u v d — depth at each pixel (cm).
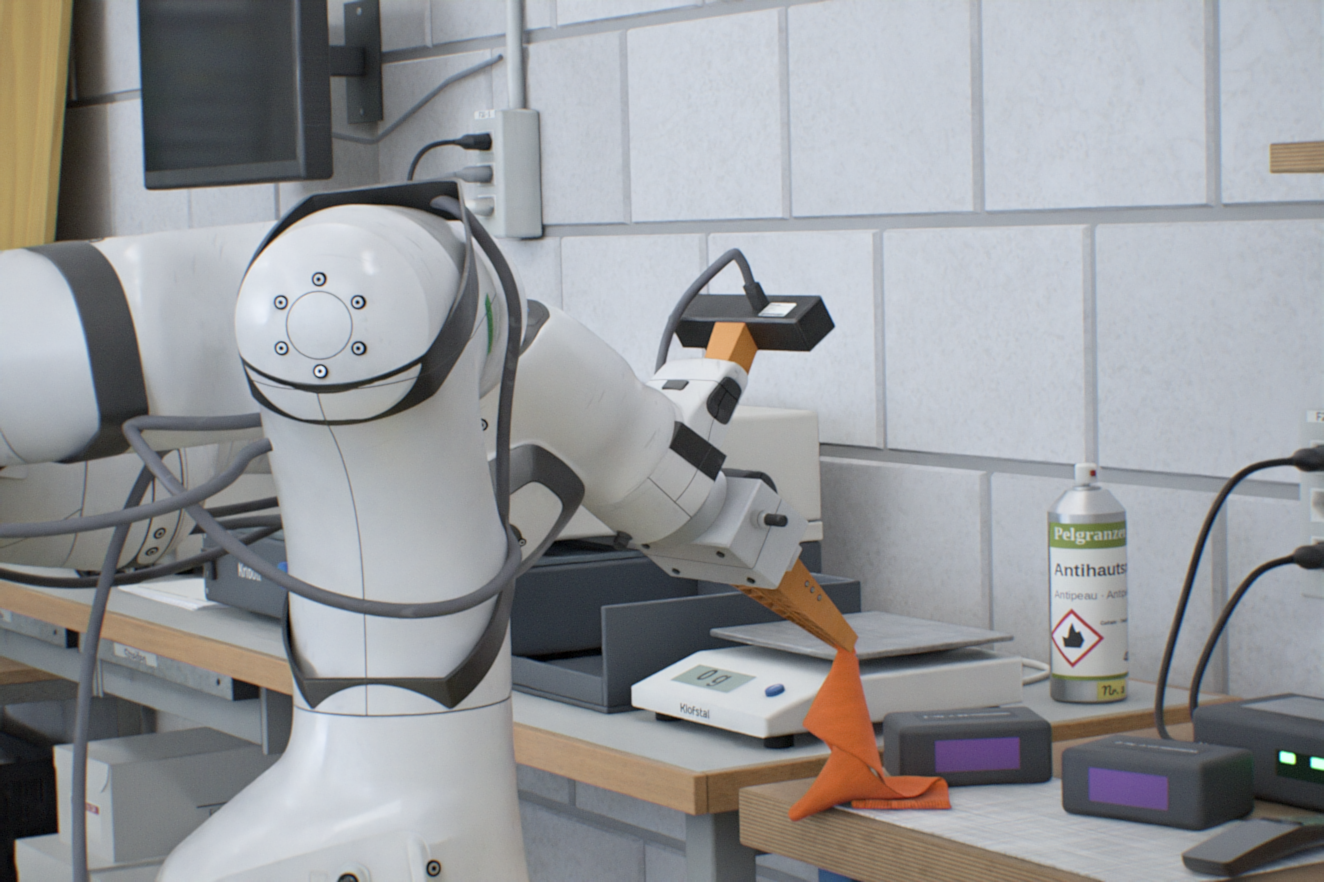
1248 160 238.5
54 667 349.0
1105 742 193.9
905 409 281.4
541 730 231.7
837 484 292.0
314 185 394.7
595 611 267.5
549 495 176.4
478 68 349.0
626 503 180.5
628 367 179.3
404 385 133.1
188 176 376.7
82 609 319.2
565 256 336.7
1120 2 250.9
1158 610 251.3
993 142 267.2
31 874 373.9
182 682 306.4
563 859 345.7
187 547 343.7
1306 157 204.8
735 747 222.0
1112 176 253.2
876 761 195.0
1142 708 235.0
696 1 309.4
